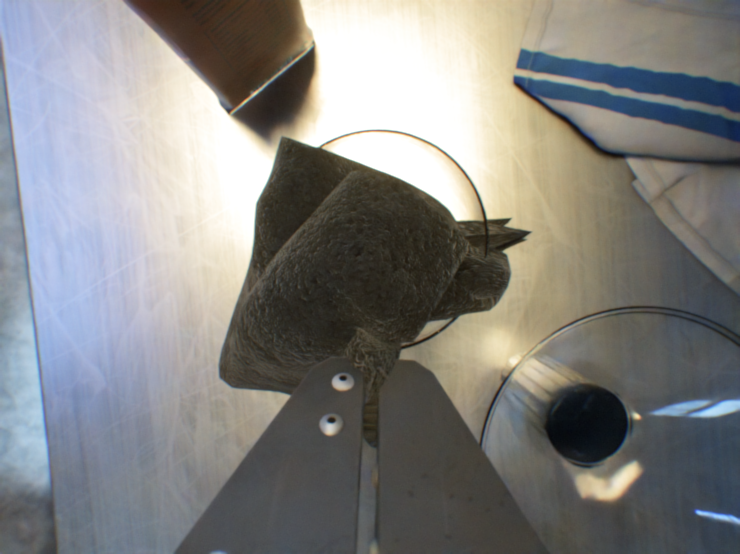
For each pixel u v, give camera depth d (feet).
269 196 0.510
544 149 1.072
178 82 1.069
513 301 1.086
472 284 0.514
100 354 1.094
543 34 1.058
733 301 1.084
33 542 4.141
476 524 0.316
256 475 0.343
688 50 0.999
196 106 1.071
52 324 1.092
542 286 1.084
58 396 1.098
